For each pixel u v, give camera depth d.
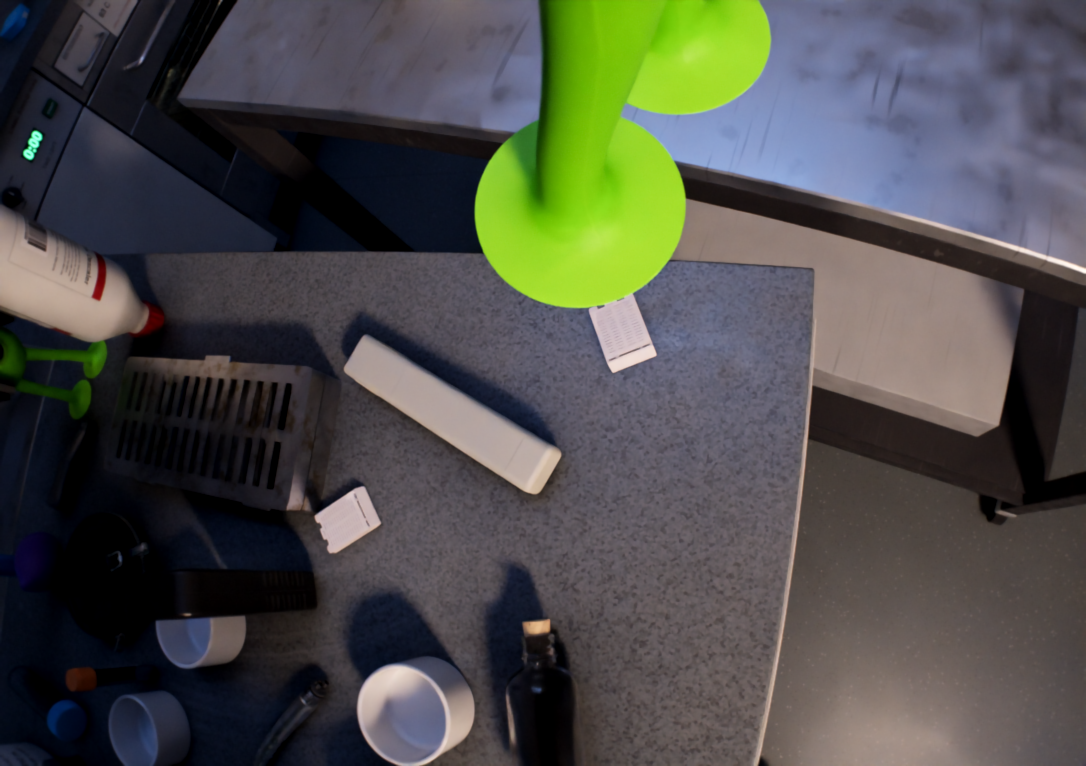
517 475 0.358
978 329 0.853
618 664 0.335
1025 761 0.885
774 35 0.379
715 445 0.353
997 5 0.336
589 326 0.396
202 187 1.373
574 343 0.395
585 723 0.331
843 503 1.138
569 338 0.397
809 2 0.378
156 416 0.448
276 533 0.425
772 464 0.340
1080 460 1.004
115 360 0.530
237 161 1.450
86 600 0.431
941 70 0.338
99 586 0.430
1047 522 0.999
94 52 1.003
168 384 0.451
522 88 0.426
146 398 0.456
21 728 0.461
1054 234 0.293
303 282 0.477
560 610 0.353
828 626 1.084
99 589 0.429
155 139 1.214
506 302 0.418
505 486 0.384
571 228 0.111
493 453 0.366
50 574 0.425
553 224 0.112
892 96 0.343
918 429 0.935
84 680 0.357
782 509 0.332
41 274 0.387
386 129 0.485
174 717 0.396
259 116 0.548
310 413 0.408
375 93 0.471
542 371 0.397
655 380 0.374
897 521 1.096
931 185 0.323
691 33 0.111
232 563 0.430
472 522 0.384
